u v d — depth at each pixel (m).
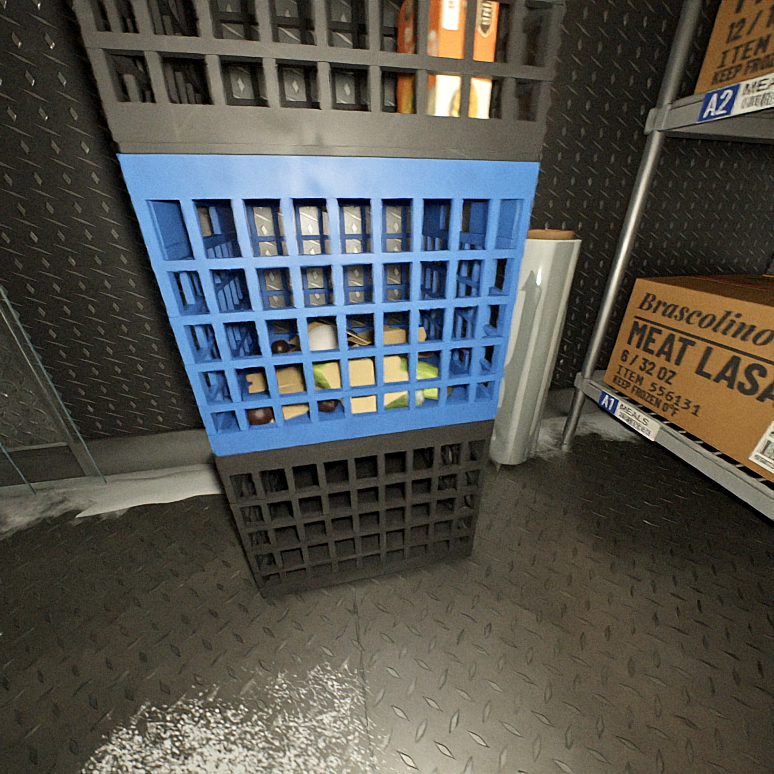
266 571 0.454
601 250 0.726
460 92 0.255
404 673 0.410
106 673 0.408
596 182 0.656
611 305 0.626
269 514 0.408
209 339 0.362
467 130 0.264
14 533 0.592
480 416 0.407
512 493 0.675
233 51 0.213
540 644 0.436
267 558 0.508
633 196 0.548
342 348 0.328
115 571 0.529
